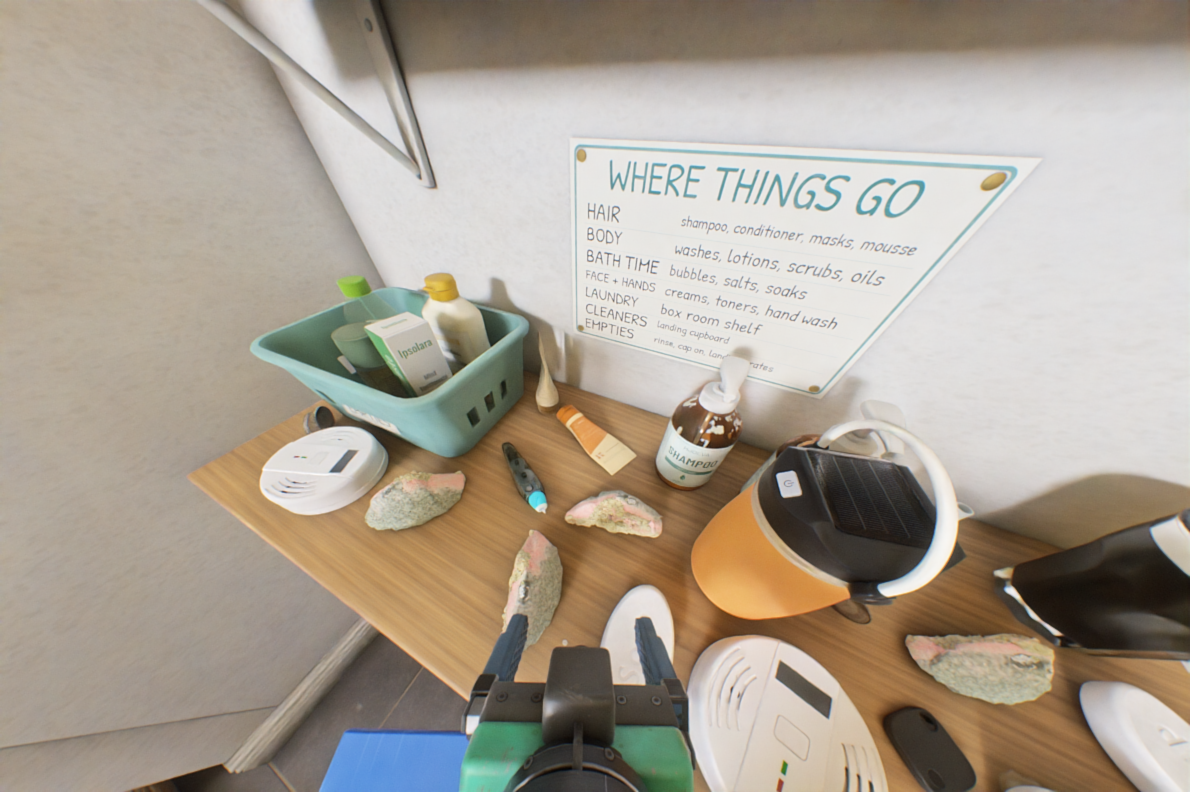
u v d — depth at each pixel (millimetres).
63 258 275
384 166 361
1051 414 242
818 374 299
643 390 427
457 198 346
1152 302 183
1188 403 205
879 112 179
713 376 359
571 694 107
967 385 253
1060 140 160
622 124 235
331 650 745
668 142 229
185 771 547
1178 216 160
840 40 168
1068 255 184
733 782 174
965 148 174
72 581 350
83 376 306
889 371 272
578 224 302
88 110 260
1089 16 136
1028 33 145
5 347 267
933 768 197
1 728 345
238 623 530
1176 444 221
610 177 261
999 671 207
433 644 244
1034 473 277
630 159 246
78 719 398
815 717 193
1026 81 153
